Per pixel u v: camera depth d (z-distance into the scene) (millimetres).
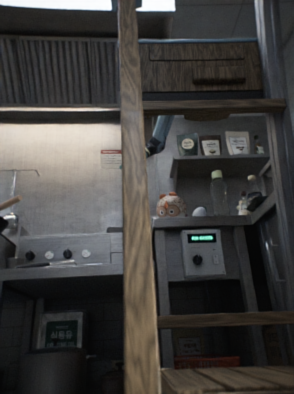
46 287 1595
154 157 2357
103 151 2372
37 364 1280
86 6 1692
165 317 780
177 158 2082
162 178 2315
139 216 433
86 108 2397
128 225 426
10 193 2220
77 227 2152
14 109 2363
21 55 2264
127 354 347
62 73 2309
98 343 1904
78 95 2364
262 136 2484
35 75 2305
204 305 2009
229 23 2244
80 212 2192
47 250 1552
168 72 1014
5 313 1943
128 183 460
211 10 2151
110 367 1862
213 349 1888
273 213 1275
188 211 2230
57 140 2390
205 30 2280
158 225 1397
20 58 2259
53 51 2258
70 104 2381
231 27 2273
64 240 1573
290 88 2351
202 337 1794
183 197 2267
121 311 1973
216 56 1030
